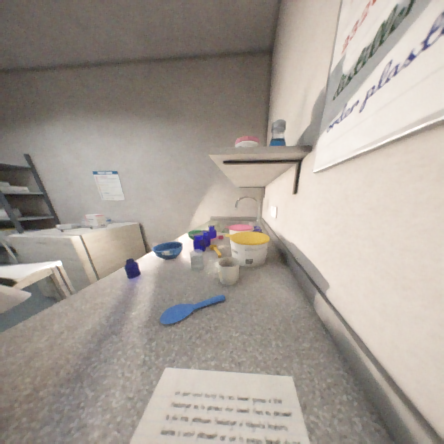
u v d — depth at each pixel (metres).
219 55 0.987
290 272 0.400
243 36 0.874
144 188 1.356
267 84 1.020
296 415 0.134
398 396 0.120
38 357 0.183
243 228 0.615
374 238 0.155
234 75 1.017
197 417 0.133
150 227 1.496
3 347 0.195
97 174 1.342
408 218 0.123
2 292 0.164
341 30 0.206
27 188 1.355
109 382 0.158
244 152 0.326
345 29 0.197
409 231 0.122
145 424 0.129
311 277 0.301
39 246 0.937
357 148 0.170
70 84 1.115
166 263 0.454
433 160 0.107
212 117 1.115
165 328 0.225
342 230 0.207
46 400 0.144
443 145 0.102
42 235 0.936
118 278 0.367
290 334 0.216
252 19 0.791
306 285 0.303
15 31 0.852
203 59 1.001
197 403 0.142
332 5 0.248
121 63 1.045
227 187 1.291
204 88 1.057
